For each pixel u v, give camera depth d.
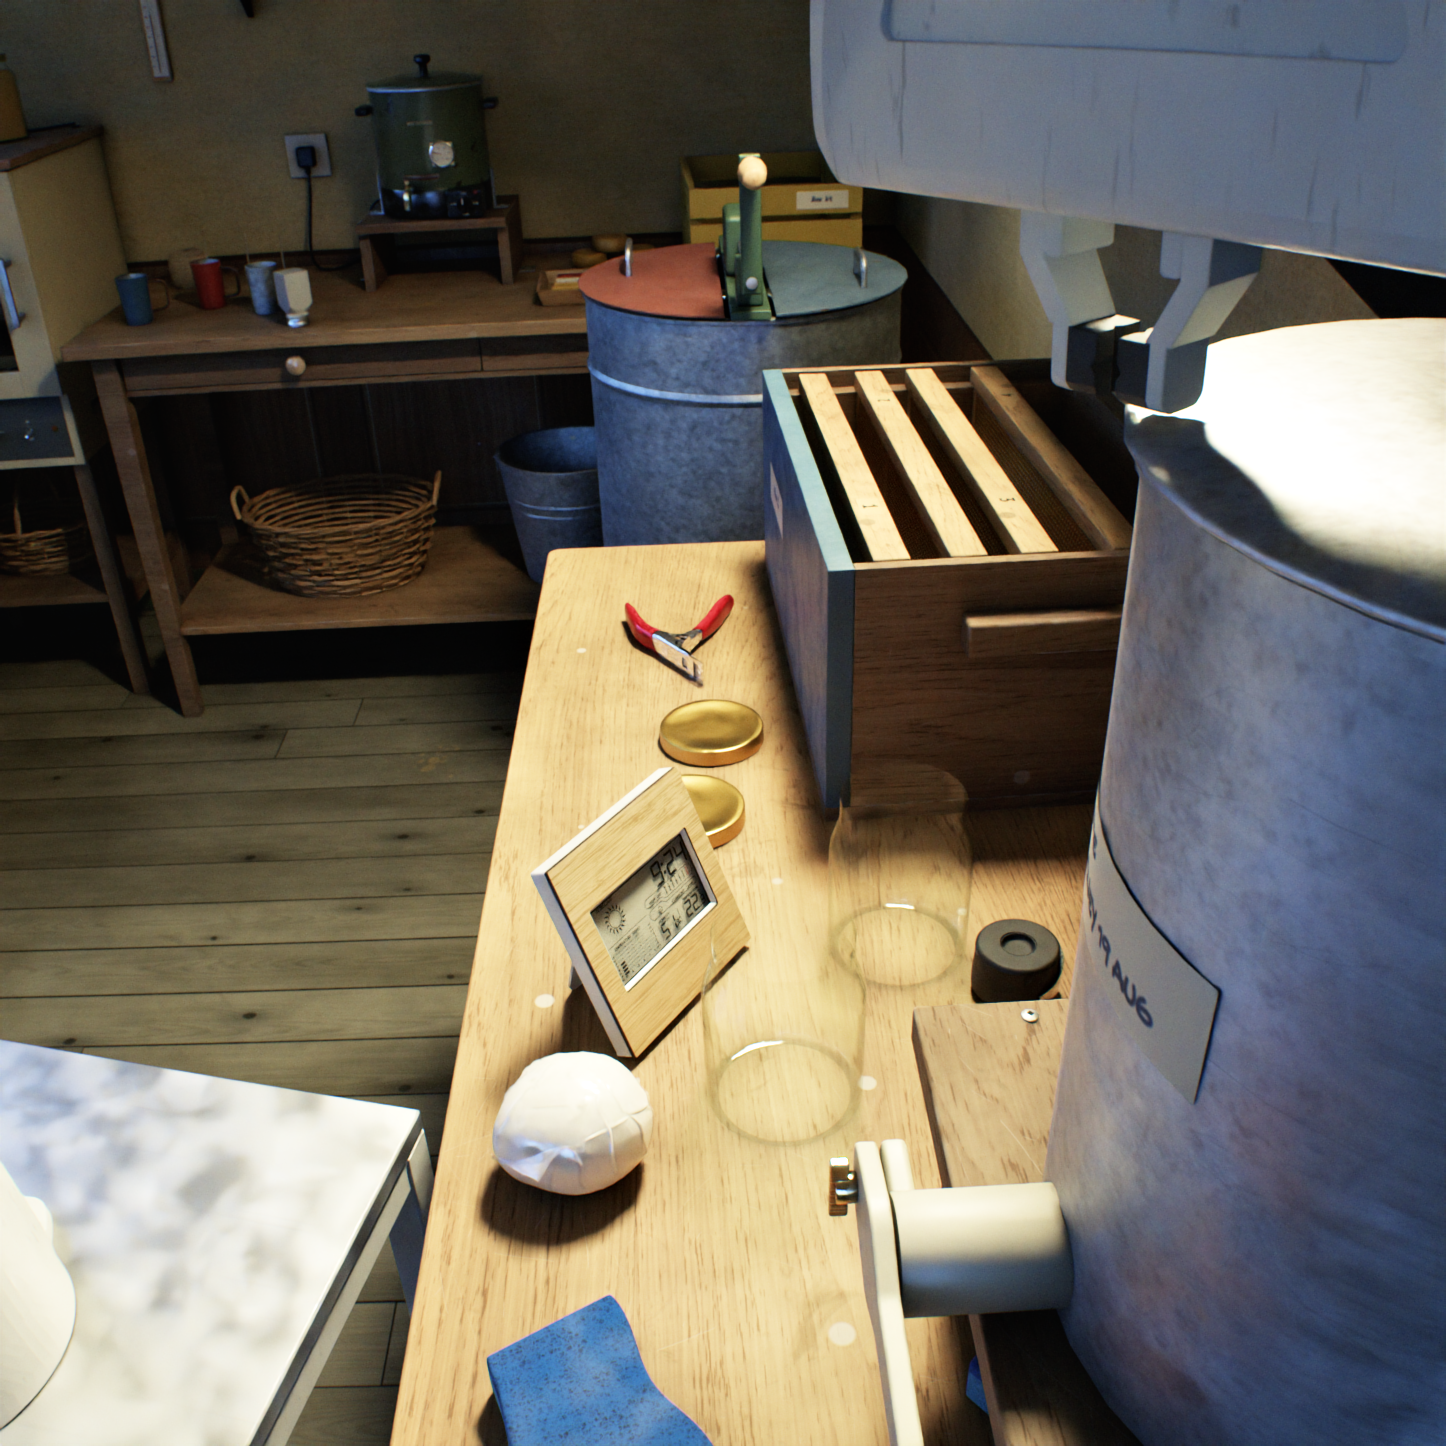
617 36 2.585
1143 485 0.343
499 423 2.978
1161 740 0.336
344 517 3.078
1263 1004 0.317
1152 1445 0.411
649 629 1.211
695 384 1.668
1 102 2.414
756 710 1.127
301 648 2.983
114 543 2.673
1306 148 0.269
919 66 0.342
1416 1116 0.295
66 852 2.345
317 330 2.319
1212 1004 0.332
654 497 1.776
